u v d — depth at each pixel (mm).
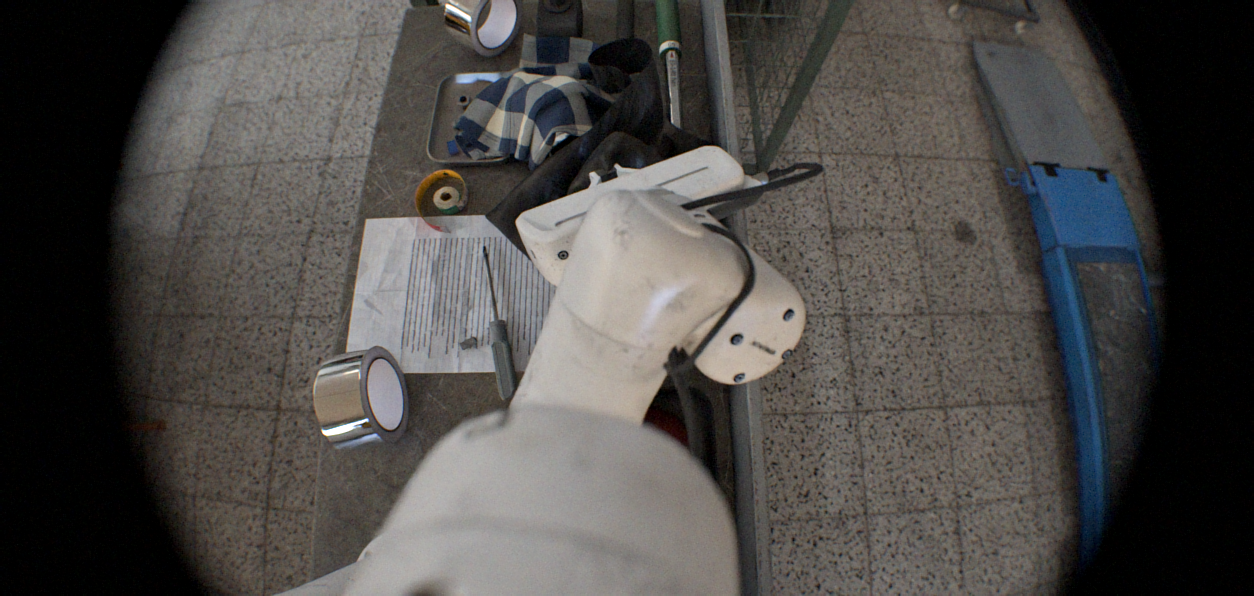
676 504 90
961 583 1215
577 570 69
